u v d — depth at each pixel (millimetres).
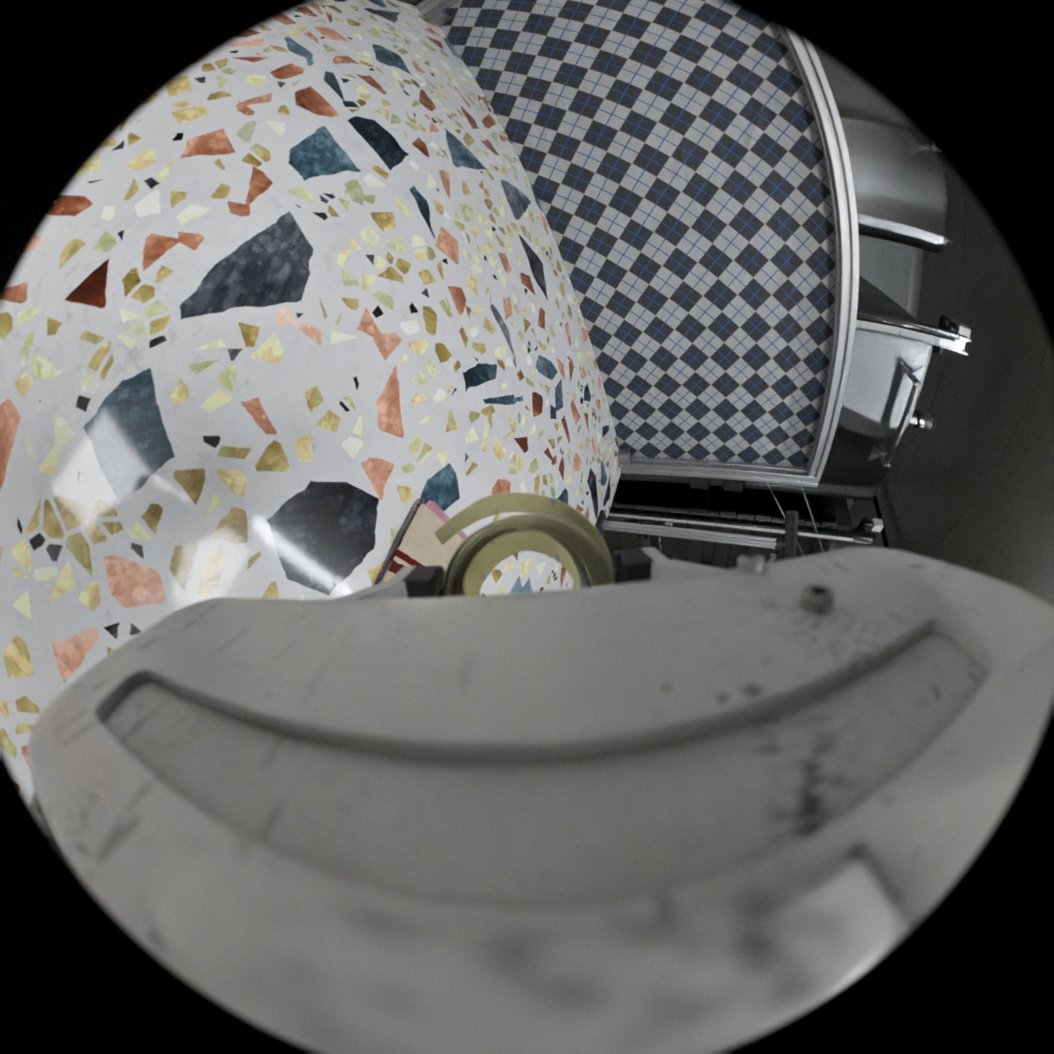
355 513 285
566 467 668
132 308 82
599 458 841
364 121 153
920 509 1180
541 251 502
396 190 232
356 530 288
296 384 216
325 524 260
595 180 394
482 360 411
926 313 689
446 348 354
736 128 185
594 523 851
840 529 1156
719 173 282
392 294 274
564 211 475
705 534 723
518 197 415
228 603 60
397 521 330
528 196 439
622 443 974
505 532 119
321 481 252
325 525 260
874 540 1894
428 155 242
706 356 626
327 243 197
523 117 301
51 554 58
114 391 91
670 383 733
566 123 297
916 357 414
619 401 851
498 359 440
